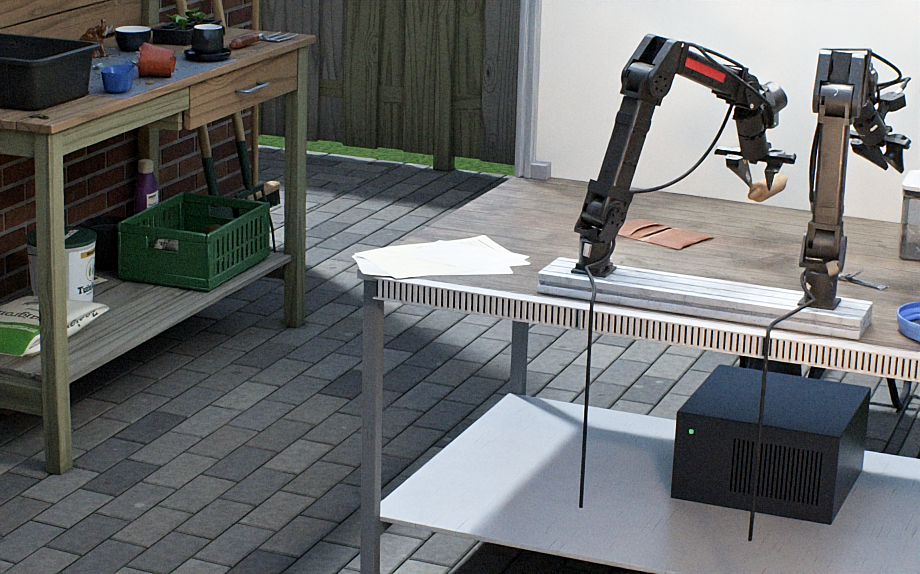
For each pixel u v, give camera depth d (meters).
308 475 4.816
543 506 4.097
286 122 5.758
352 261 6.636
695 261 3.969
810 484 4.024
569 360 5.717
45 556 4.289
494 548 4.436
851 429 4.097
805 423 4.047
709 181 4.476
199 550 4.376
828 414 4.102
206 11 6.307
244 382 5.464
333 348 5.755
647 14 4.431
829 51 3.512
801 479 4.029
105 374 5.467
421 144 7.950
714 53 3.737
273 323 5.962
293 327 5.928
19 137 4.555
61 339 4.674
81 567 4.245
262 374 5.515
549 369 5.635
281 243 6.828
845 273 3.879
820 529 4.008
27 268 5.529
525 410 4.648
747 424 4.046
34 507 4.550
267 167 7.906
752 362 4.947
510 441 4.451
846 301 3.602
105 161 5.857
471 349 5.786
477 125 7.856
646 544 3.922
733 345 3.555
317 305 6.152
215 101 5.256
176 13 6.125
